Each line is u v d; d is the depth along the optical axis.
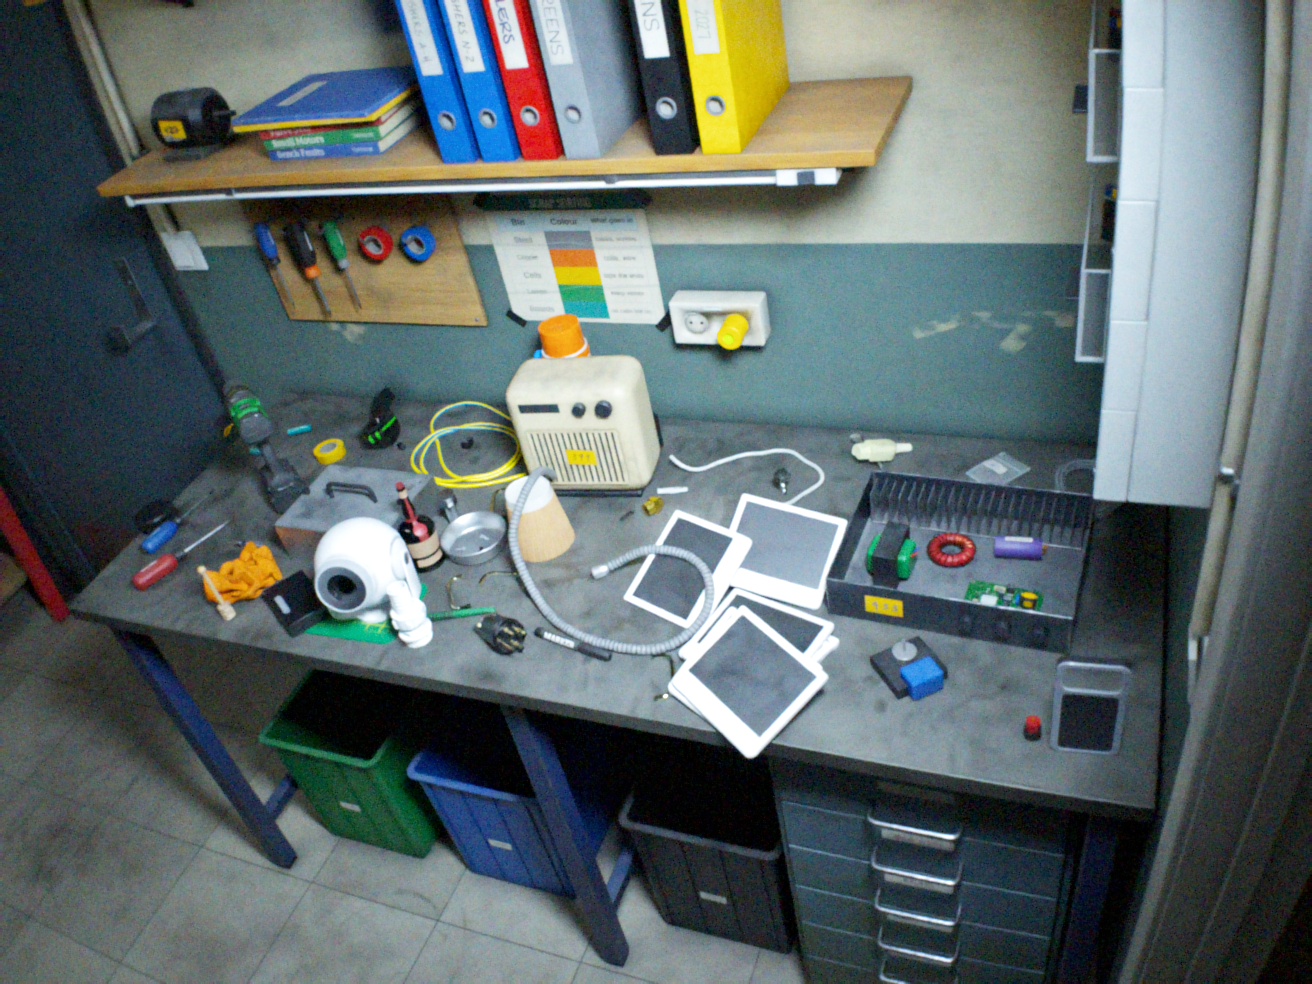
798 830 1.569
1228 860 0.869
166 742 2.734
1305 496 0.632
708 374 1.869
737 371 1.842
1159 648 1.342
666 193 1.671
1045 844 1.382
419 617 1.568
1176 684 1.156
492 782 2.324
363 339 2.125
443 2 1.323
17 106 2.103
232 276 2.145
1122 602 1.414
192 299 2.233
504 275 1.890
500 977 2.062
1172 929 0.959
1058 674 1.172
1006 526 1.559
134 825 2.527
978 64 1.381
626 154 1.378
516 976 2.058
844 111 1.357
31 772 2.726
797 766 1.468
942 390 1.719
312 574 1.786
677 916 2.047
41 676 3.033
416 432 2.082
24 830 2.564
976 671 1.370
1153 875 0.971
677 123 1.316
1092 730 1.216
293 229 1.922
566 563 1.687
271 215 1.984
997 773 1.246
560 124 1.375
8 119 2.137
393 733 2.132
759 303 1.688
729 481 1.777
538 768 1.655
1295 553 0.660
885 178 1.528
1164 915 0.949
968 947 1.613
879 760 1.291
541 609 1.591
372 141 1.556
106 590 1.858
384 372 2.165
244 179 1.619
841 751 1.311
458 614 1.626
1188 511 1.231
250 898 2.307
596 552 1.695
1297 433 0.609
